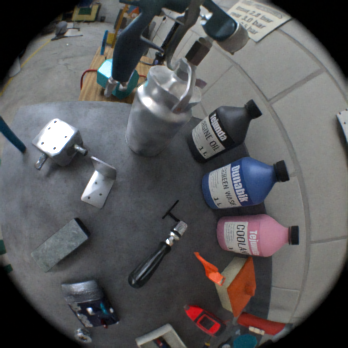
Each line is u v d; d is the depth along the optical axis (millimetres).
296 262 179
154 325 114
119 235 162
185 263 204
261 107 260
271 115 242
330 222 117
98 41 1343
